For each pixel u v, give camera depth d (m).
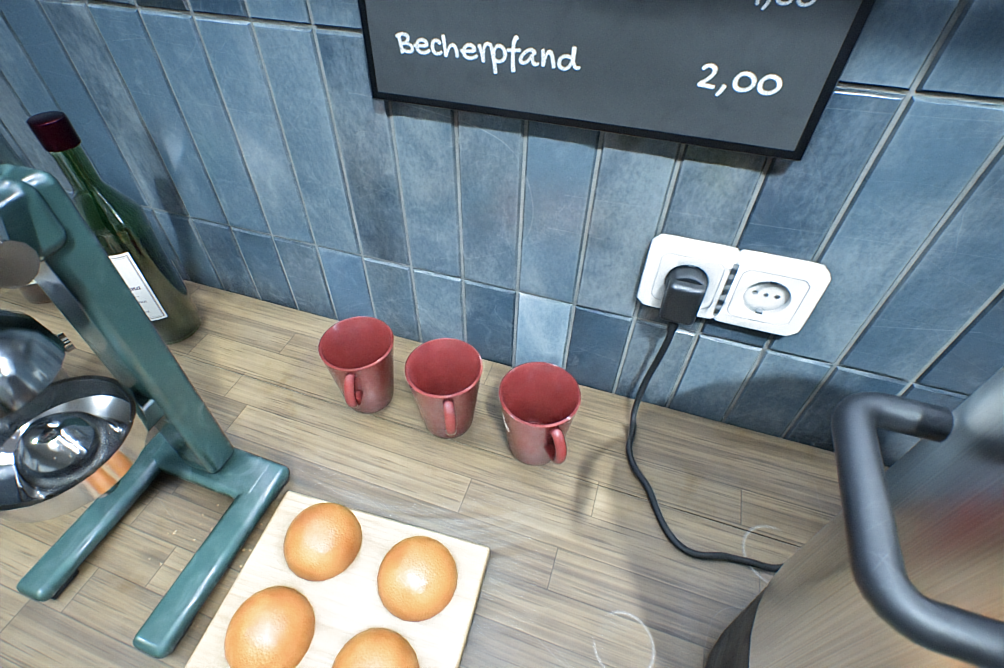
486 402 0.636
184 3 0.479
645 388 0.582
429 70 0.427
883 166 0.375
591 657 0.446
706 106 0.375
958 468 0.189
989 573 0.163
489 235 0.543
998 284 0.403
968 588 0.170
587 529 0.525
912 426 0.195
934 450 0.213
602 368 0.623
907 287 0.429
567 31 0.372
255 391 0.651
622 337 0.577
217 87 0.534
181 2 0.479
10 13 0.557
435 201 0.537
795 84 0.347
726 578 0.490
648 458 0.580
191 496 0.552
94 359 0.690
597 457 0.582
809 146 0.382
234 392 0.650
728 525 0.527
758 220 0.434
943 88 0.333
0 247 0.280
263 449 0.592
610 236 0.494
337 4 0.430
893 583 0.152
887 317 0.453
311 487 0.559
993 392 0.193
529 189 0.490
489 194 0.508
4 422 0.401
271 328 0.728
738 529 0.523
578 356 0.623
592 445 0.593
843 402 0.201
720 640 0.422
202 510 0.541
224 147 0.585
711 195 0.433
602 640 0.455
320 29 0.453
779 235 0.436
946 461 0.198
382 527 0.509
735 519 0.530
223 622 0.451
